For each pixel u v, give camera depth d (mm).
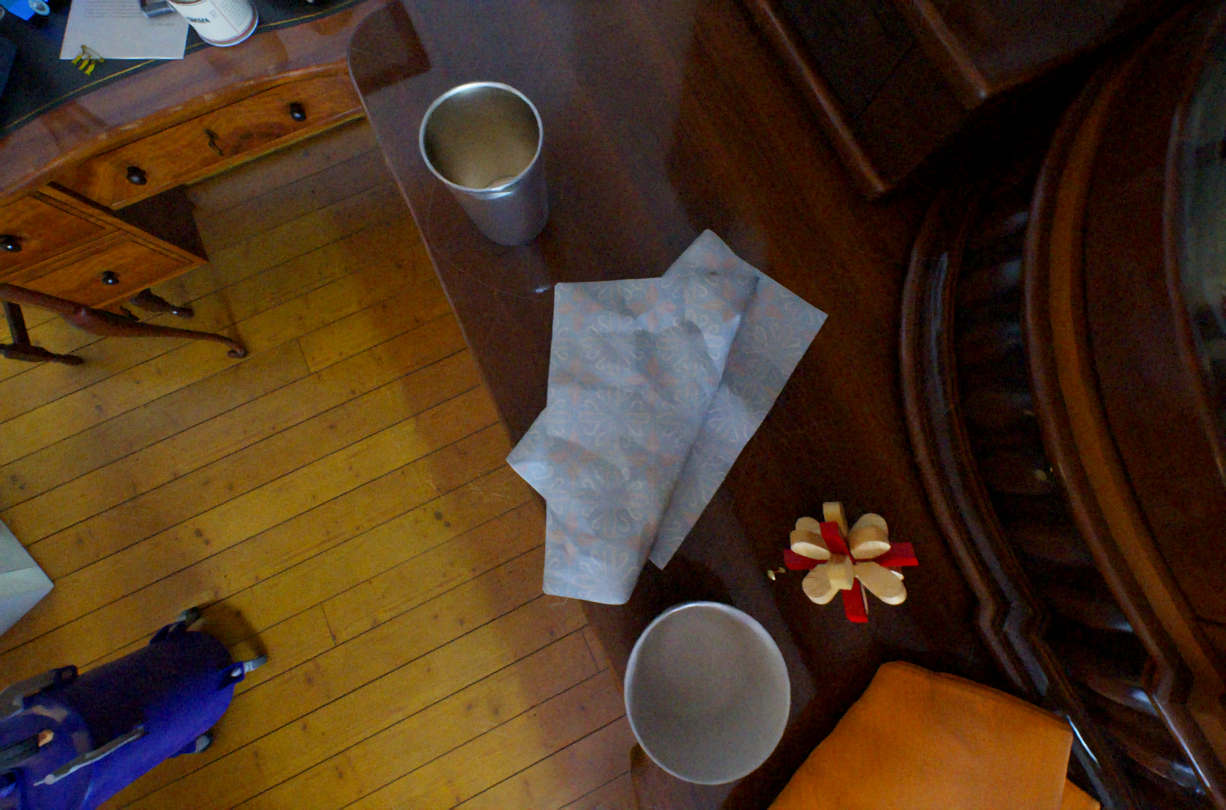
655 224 326
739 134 339
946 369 284
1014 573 265
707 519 293
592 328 300
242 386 1358
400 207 1458
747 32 354
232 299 1402
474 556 1285
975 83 228
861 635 282
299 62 674
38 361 1262
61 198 716
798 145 338
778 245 325
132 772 932
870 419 305
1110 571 200
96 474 1311
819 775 250
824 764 252
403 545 1288
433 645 1246
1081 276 211
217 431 1335
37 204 706
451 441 1338
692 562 288
